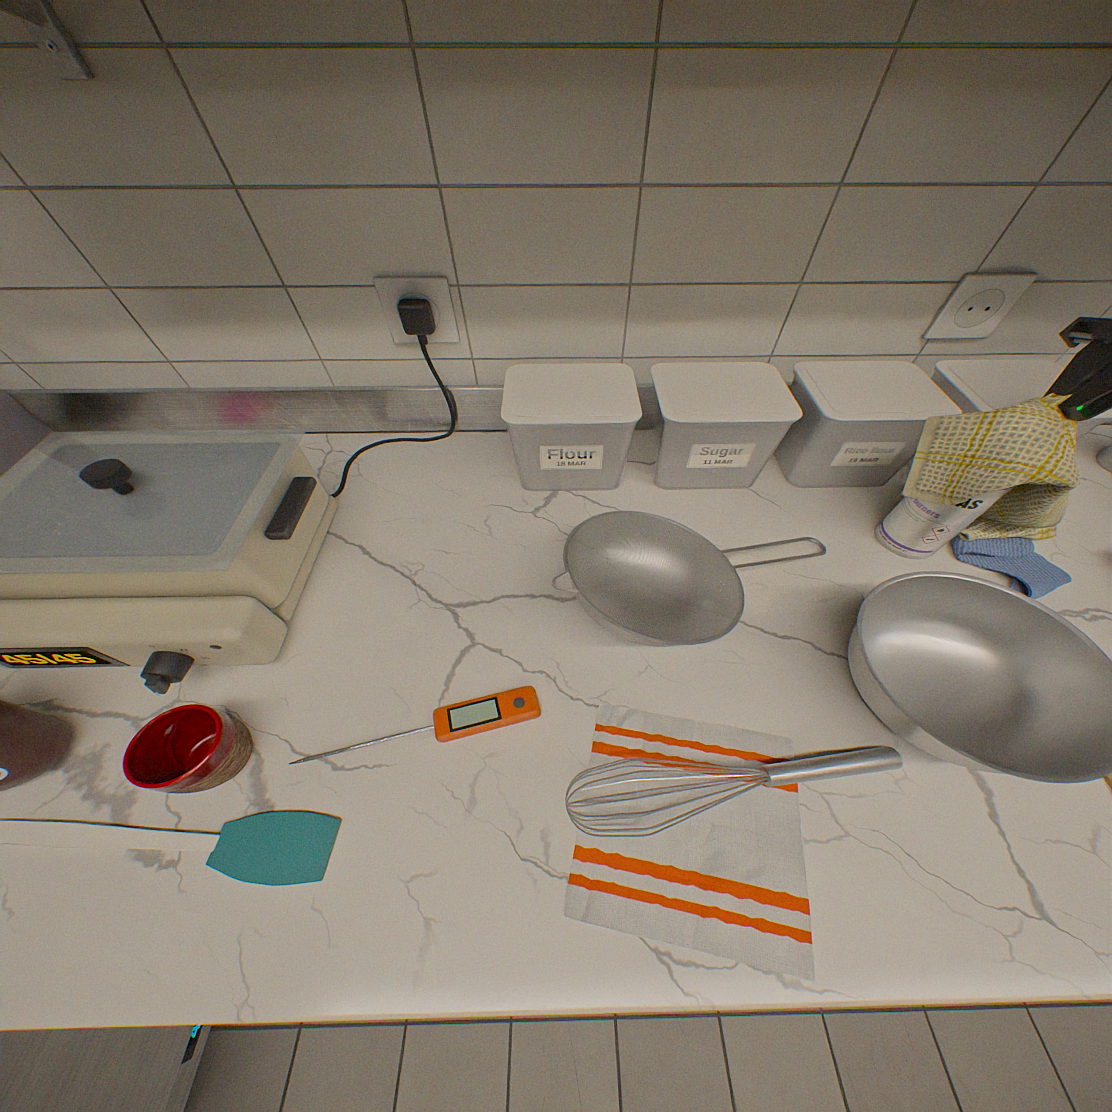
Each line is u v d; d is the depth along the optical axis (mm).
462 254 516
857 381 562
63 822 369
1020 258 531
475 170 453
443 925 334
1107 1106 830
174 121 419
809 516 596
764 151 445
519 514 598
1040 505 450
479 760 406
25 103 407
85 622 401
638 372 647
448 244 507
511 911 339
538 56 389
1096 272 545
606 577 534
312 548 529
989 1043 879
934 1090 841
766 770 375
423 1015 305
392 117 419
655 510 603
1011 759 385
